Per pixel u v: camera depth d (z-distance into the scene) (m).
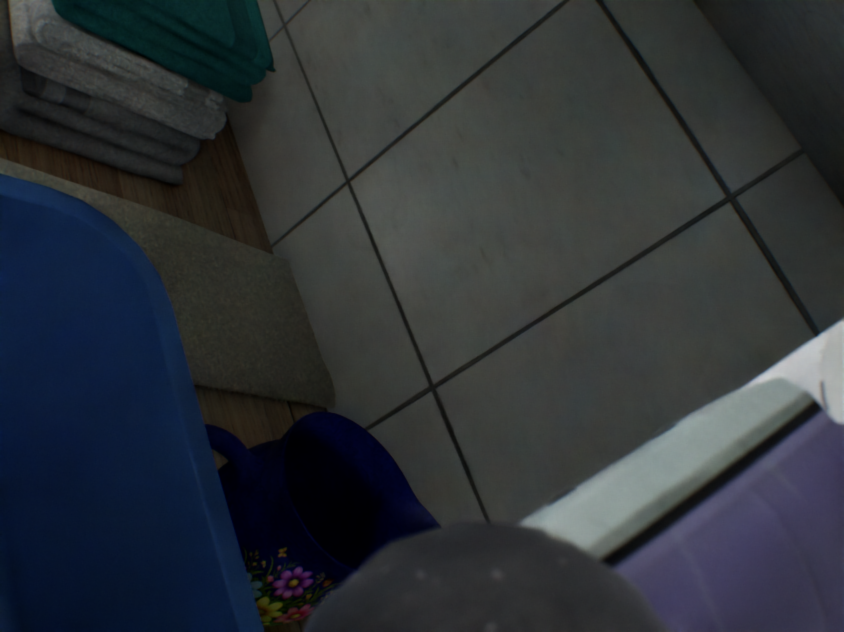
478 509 0.532
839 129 0.240
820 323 0.419
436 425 0.561
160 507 0.304
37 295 0.341
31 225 0.314
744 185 0.454
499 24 0.575
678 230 0.475
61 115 0.511
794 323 0.427
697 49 0.481
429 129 0.601
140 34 0.478
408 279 0.594
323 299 0.643
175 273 0.551
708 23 0.479
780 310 0.433
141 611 0.298
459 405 0.552
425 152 0.600
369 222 0.625
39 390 0.355
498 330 0.541
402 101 0.621
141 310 0.332
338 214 0.646
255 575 0.373
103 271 0.336
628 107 0.505
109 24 0.463
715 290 0.456
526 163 0.546
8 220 0.306
